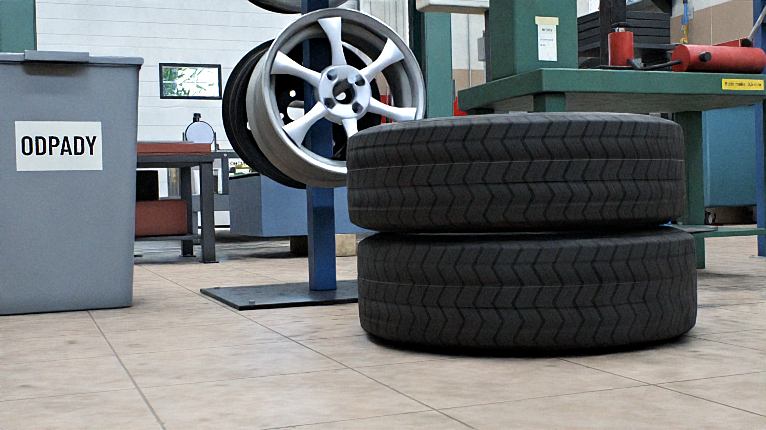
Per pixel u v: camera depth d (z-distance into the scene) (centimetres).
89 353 158.2
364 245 161.9
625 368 132.1
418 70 232.7
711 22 716.0
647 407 107.8
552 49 249.5
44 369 143.7
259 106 229.8
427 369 135.3
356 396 118.0
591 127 141.9
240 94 245.9
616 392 116.4
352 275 306.4
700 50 252.0
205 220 389.8
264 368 139.6
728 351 143.7
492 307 141.8
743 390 115.6
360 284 164.1
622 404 109.7
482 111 267.9
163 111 890.7
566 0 251.2
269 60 219.6
